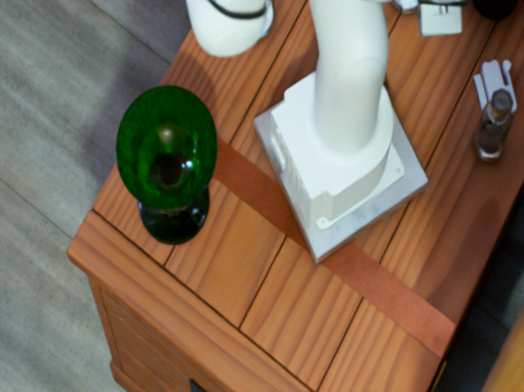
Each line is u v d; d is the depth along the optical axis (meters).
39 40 2.242
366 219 1.590
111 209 1.614
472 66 1.673
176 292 1.581
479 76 1.665
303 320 1.571
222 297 1.580
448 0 1.297
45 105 2.205
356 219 1.590
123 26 2.250
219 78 1.667
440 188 1.622
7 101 2.207
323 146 1.532
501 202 1.617
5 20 2.253
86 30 2.248
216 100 1.658
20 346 2.079
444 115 1.652
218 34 1.221
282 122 1.547
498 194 1.620
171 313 1.573
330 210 1.555
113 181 1.625
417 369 1.553
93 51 2.236
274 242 1.601
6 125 2.194
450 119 1.651
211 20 1.213
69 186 2.161
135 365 1.894
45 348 2.078
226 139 1.642
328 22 1.367
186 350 1.560
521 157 1.635
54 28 2.249
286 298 1.580
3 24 2.251
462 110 1.654
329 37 1.367
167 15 2.256
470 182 1.625
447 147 1.639
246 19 1.202
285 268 1.591
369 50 1.353
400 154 1.616
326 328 1.568
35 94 2.211
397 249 1.598
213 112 1.653
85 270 1.597
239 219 1.610
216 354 1.558
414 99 1.659
